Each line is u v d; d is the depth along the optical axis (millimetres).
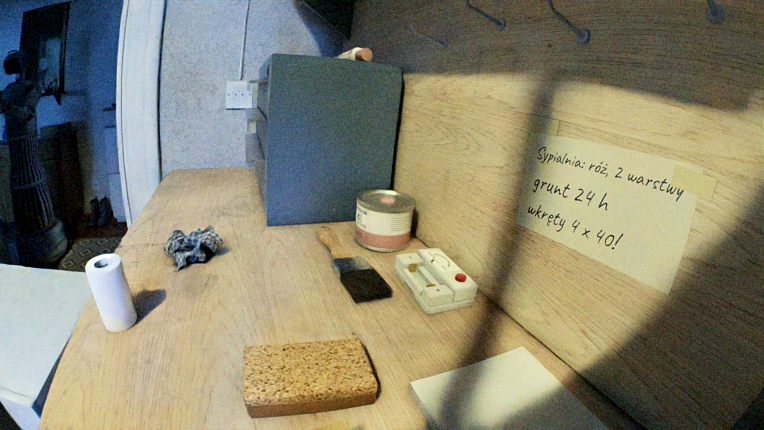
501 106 390
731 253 161
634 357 237
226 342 292
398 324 365
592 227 287
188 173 822
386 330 353
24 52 956
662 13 188
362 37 799
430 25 515
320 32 929
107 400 179
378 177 633
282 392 220
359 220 536
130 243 426
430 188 552
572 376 295
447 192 509
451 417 235
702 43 163
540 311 349
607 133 264
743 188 151
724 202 167
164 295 335
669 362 203
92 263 240
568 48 289
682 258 202
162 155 838
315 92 522
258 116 600
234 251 467
